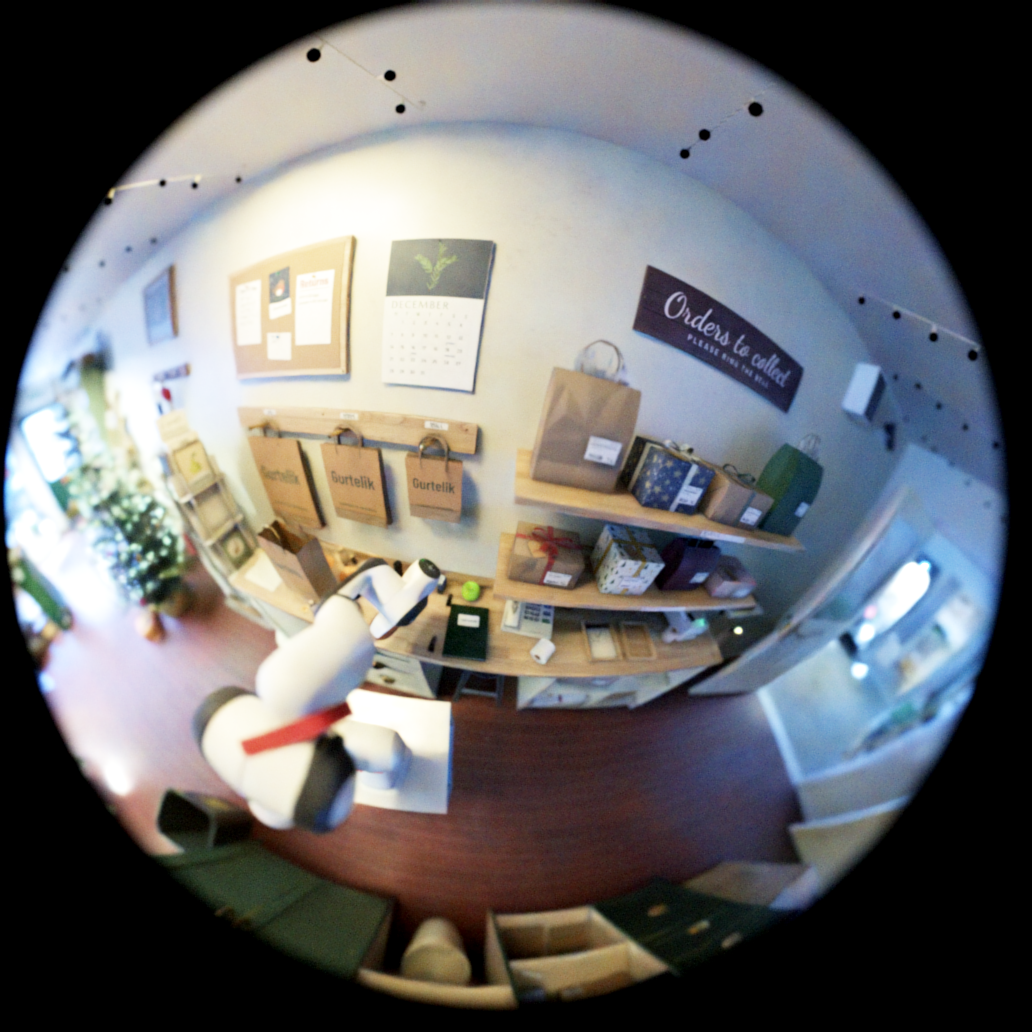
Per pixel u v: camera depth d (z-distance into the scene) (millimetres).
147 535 583
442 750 545
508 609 857
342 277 402
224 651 900
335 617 279
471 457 705
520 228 365
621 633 886
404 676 927
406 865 376
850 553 780
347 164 217
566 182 284
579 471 502
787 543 510
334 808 96
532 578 661
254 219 240
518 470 546
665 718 1172
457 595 947
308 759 119
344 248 357
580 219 339
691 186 224
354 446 659
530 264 416
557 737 1097
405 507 821
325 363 530
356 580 405
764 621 1328
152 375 423
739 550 863
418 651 715
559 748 1037
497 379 579
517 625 846
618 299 443
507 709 1228
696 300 397
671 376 529
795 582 1034
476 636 791
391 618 458
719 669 1472
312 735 138
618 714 1226
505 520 826
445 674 1359
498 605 942
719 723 1064
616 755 987
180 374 465
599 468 492
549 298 460
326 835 376
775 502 501
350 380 580
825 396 431
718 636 1278
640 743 1040
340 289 419
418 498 736
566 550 658
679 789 730
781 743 751
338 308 448
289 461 682
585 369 417
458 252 396
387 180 270
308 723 144
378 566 489
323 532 933
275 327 450
